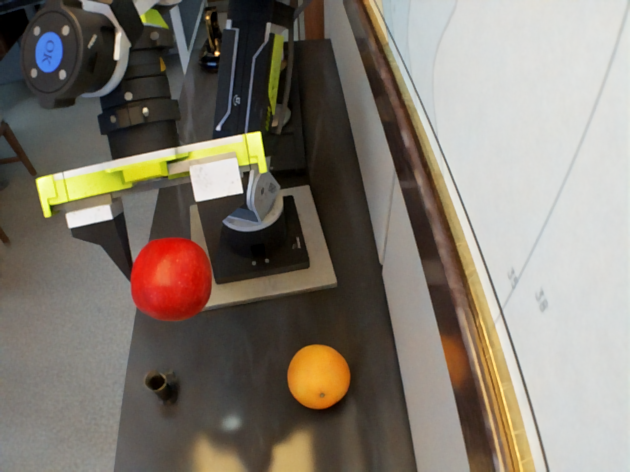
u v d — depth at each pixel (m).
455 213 0.280
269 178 0.630
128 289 1.756
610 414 0.129
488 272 0.236
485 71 0.214
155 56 0.340
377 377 0.599
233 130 0.581
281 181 0.843
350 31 0.793
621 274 0.125
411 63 0.349
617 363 0.127
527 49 0.169
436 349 0.414
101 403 1.462
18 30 3.051
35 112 2.642
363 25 0.465
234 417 0.574
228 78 0.558
